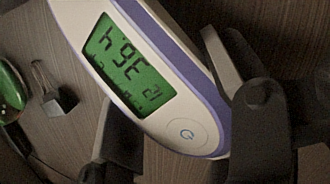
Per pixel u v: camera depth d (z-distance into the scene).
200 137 0.071
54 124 0.192
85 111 0.157
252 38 0.085
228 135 0.068
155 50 0.061
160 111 0.072
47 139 0.229
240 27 0.084
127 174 0.073
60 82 0.145
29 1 0.106
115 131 0.079
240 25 0.084
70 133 0.191
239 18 0.082
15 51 0.142
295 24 0.074
